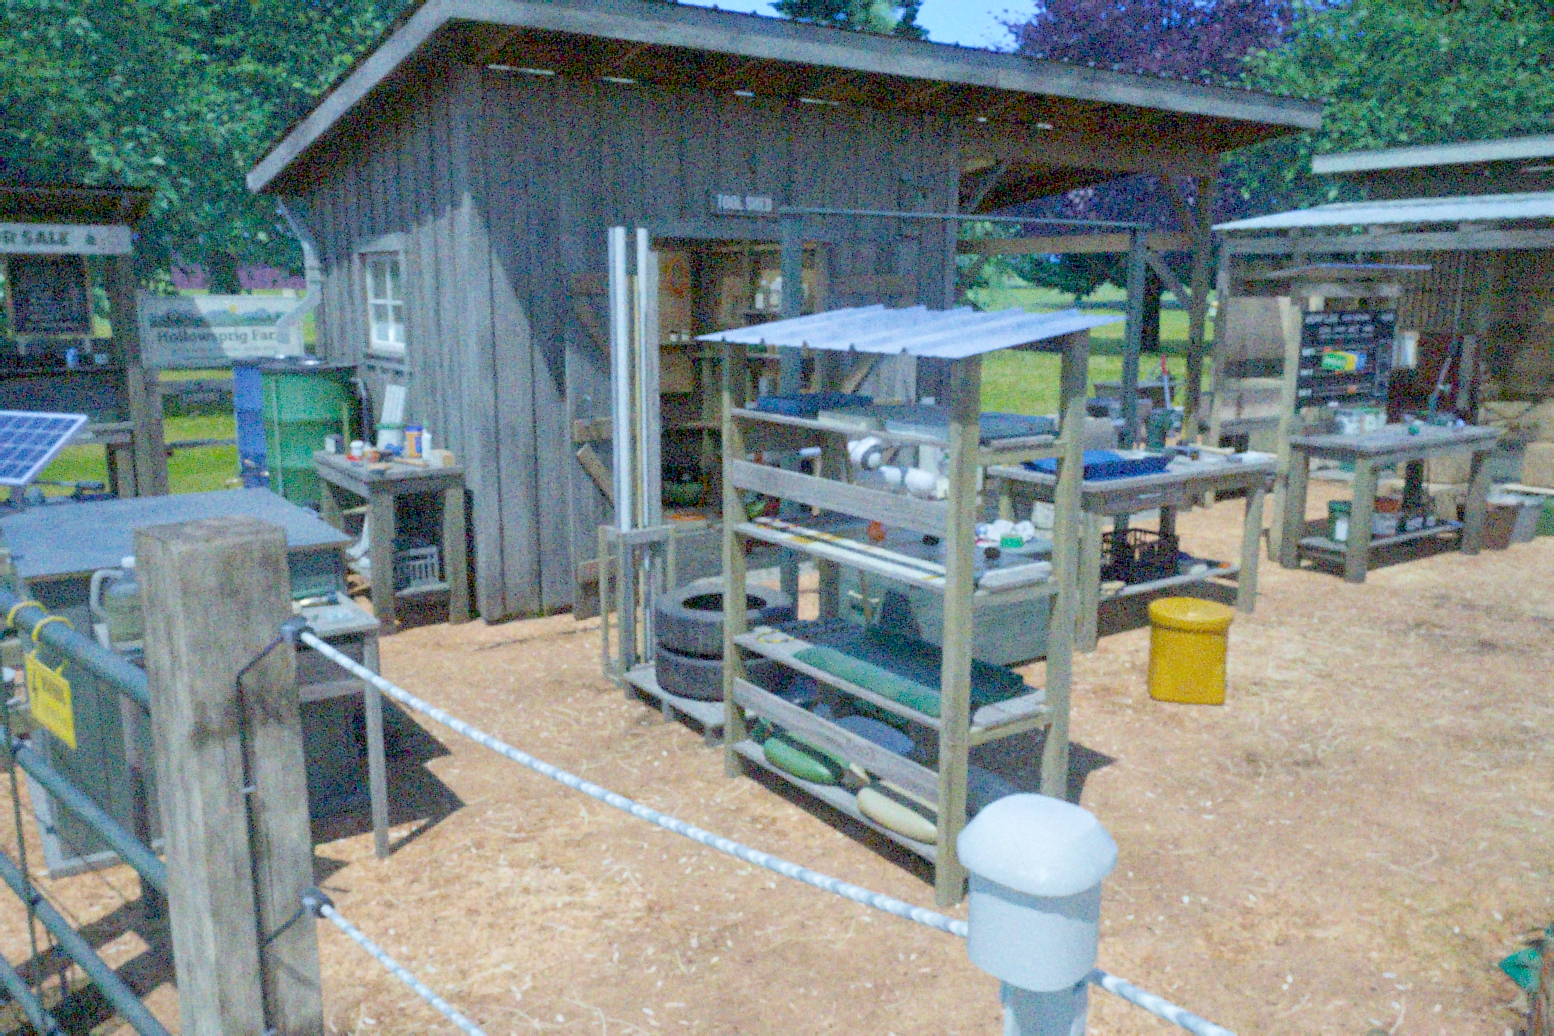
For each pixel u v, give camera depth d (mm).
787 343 3796
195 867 1218
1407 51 19683
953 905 3589
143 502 4747
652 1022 3021
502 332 6272
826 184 7254
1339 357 7440
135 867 1597
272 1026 1277
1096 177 10625
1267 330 10050
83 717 3737
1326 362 7512
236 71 21604
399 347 7312
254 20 22671
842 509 3788
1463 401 12975
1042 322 3599
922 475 5396
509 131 6124
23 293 8408
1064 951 550
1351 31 22104
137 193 7867
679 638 4988
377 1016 3042
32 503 4867
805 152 7153
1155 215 27946
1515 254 15690
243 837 1225
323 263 8285
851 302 7419
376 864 3837
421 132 6542
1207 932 3449
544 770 925
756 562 8000
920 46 6732
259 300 8970
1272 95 8564
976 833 563
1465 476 9043
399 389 7249
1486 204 11973
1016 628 5752
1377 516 7843
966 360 3269
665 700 5068
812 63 6359
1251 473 6602
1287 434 7873
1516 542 8677
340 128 7519
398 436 6929
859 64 6519
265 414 7452
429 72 6354
